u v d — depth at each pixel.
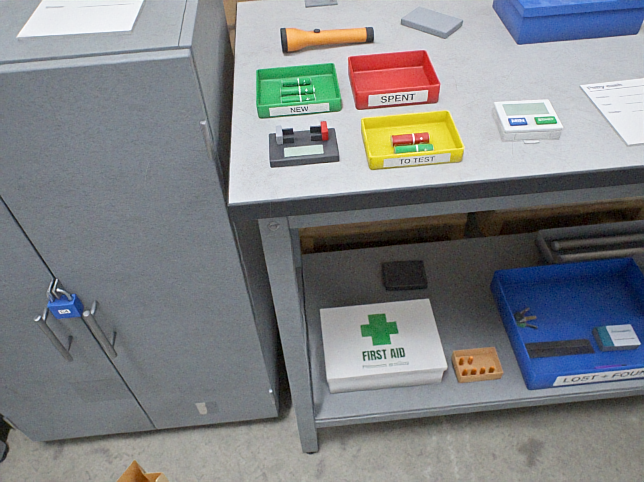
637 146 0.687
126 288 0.925
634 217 1.770
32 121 0.668
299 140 0.709
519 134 0.696
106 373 1.127
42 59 0.630
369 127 0.730
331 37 0.872
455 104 0.767
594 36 0.867
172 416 1.301
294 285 0.829
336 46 0.893
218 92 0.818
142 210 0.794
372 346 1.228
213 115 0.748
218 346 1.087
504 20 0.908
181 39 0.642
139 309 0.973
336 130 0.739
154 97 0.658
